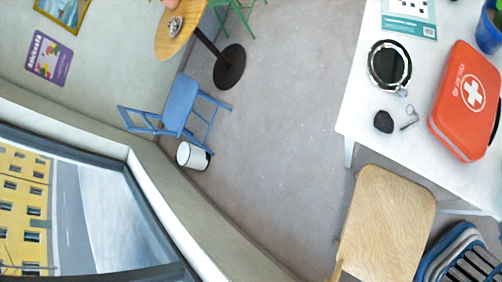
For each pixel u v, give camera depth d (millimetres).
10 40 666
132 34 1627
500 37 230
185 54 2252
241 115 1677
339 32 1356
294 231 1259
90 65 1358
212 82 1959
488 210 270
